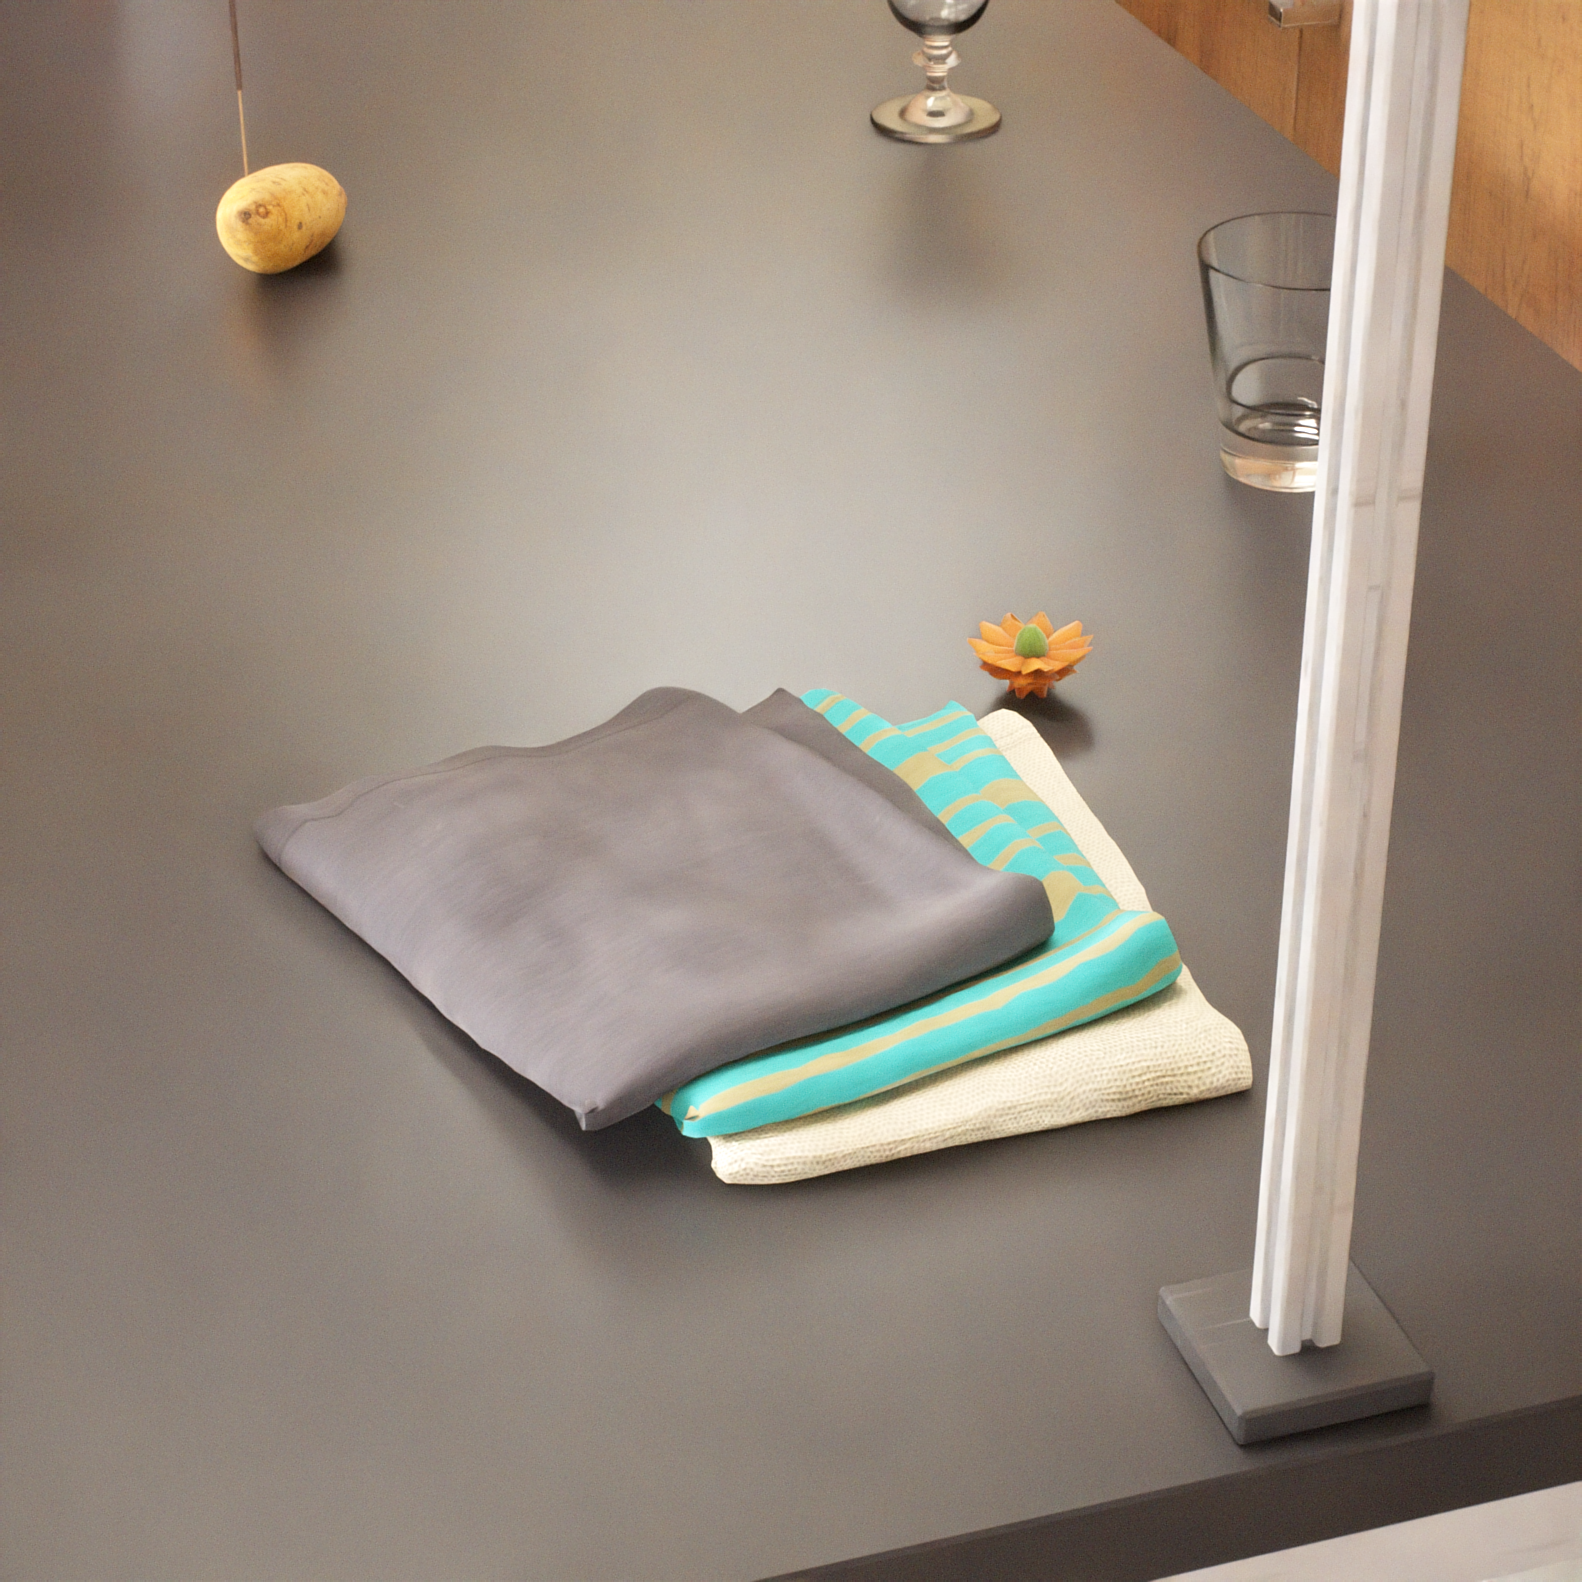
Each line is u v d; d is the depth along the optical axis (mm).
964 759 1248
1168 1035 1098
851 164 1832
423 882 1171
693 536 1451
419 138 1868
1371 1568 1001
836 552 1438
